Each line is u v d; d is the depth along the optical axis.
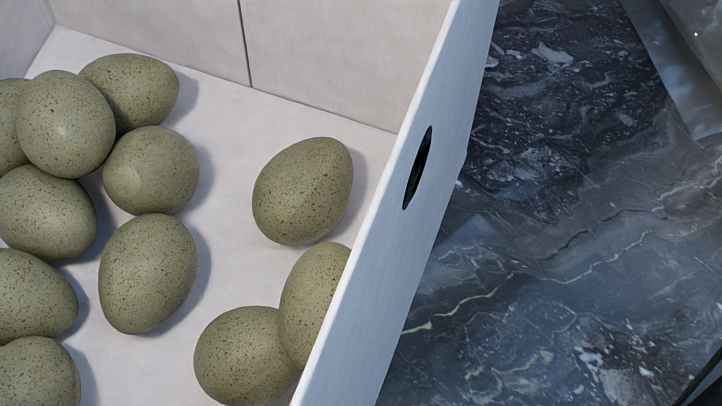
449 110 0.459
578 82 0.725
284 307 0.536
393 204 0.361
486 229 0.673
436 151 0.461
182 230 0.621
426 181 0.461
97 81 0.652
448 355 0.634
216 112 0.708
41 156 0.602
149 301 0.596
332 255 0.530
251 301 0.645
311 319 0.523
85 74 0.660
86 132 0.601
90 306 0.643
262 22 0.640
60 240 0.612
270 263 0.657
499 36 0.742
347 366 0.387
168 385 0.620
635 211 0.679
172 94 0.664
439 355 0.634
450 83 0.422
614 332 0.641
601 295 0.652
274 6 0.620
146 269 0.595
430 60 0.349
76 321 0.639
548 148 0.700
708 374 1.214
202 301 0.645
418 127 0.357
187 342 0.633
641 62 0.733
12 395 0.559
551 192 0.685
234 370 0.566
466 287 0.654
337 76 0.665
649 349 0.636
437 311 0.647
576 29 0.745
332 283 0.523
